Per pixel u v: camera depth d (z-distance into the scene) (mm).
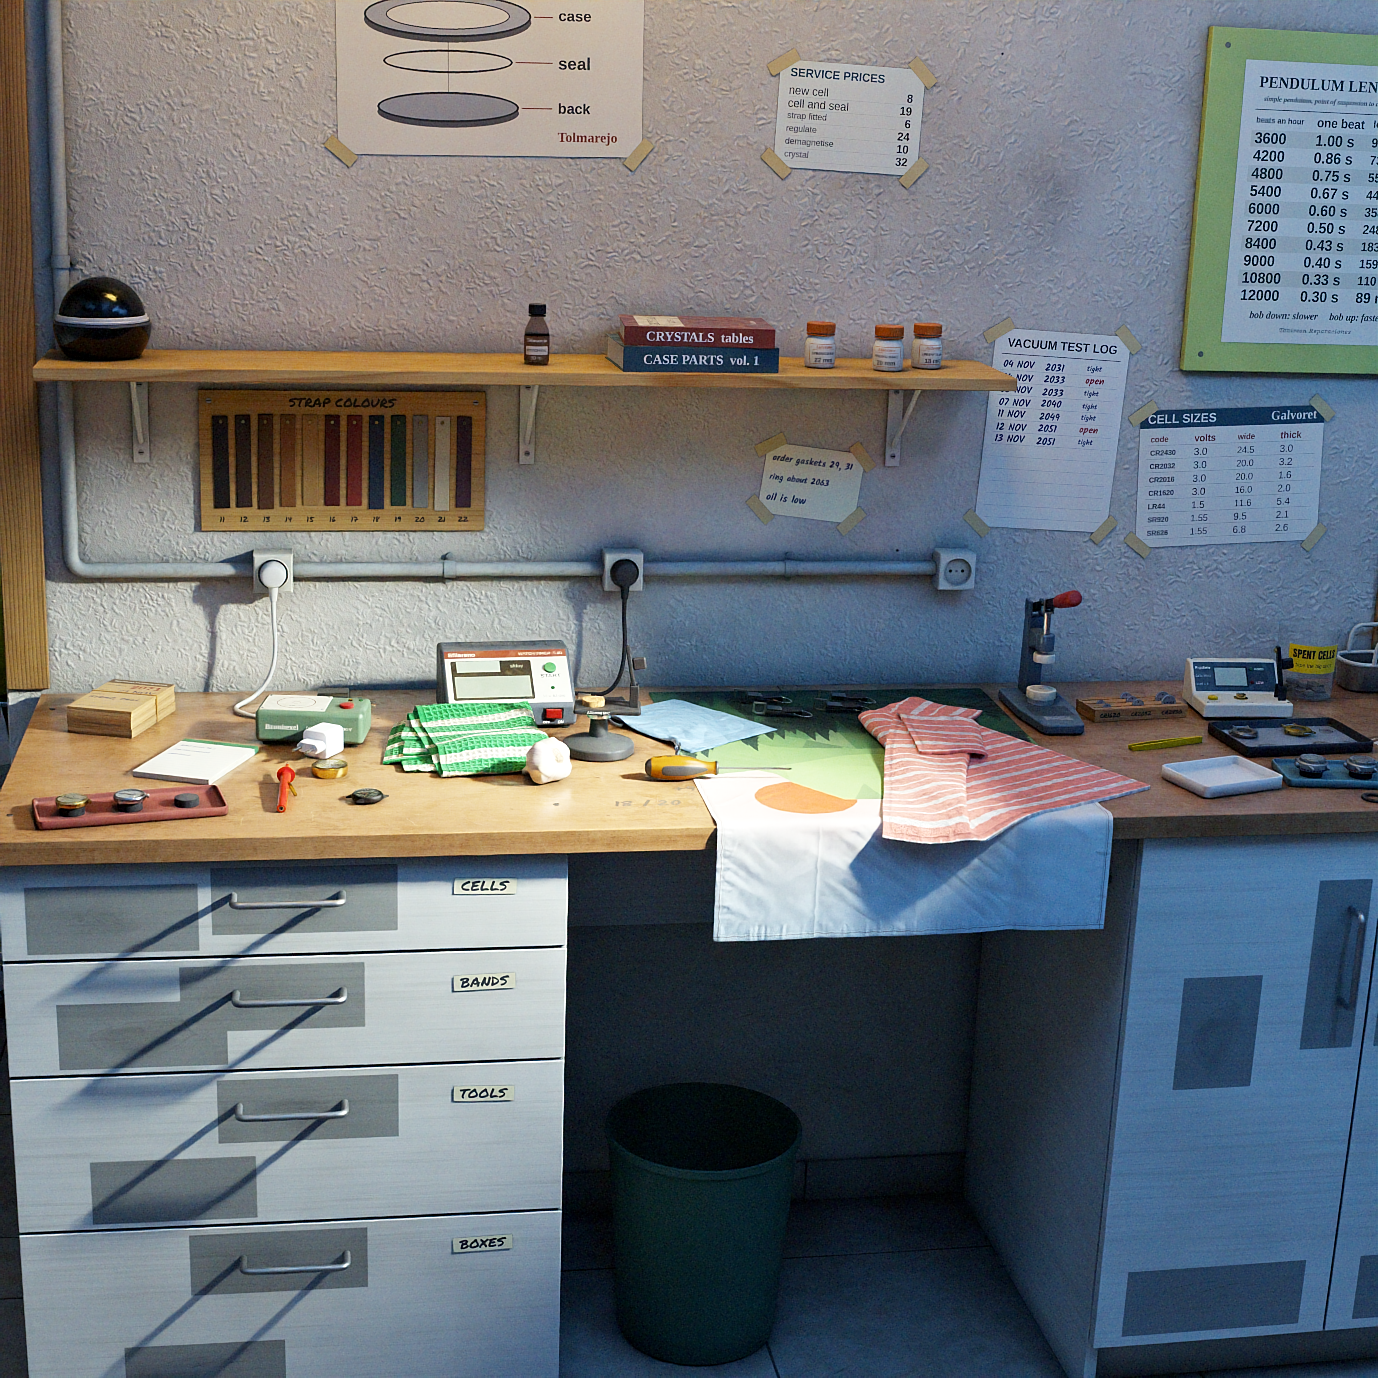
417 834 2598
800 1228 3455
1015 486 3281
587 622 3227
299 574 3111
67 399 2991
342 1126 2699
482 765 2824
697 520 3214
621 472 3175
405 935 2645
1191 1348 3082
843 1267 3345
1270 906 2837
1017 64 3113
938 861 2716
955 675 3348
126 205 2959
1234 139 3179
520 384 2916
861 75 3079
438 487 3127
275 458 3079
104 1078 2629
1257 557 3381
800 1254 3378
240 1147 2683
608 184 3062
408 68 2973
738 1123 3218
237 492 3080
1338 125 3199
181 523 3087
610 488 3179
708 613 3255
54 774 2759
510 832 2617
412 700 3141
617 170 3058
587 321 3108
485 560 3176
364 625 3171
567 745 2909
